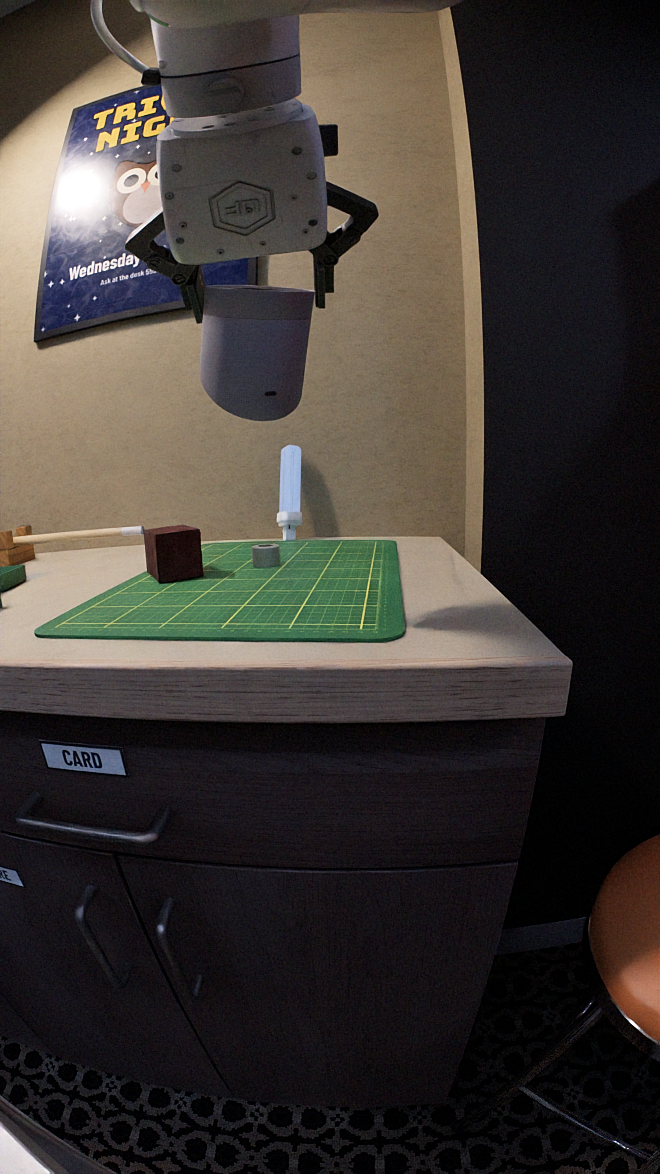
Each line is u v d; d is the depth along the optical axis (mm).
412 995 446
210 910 401
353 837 371
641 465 667
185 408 751
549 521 696
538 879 912
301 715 308
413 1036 480
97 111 513
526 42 404
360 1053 496
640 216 532
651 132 462
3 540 668
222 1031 481
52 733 344
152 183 596
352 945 415
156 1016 476
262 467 785
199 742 344
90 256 638
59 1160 138
